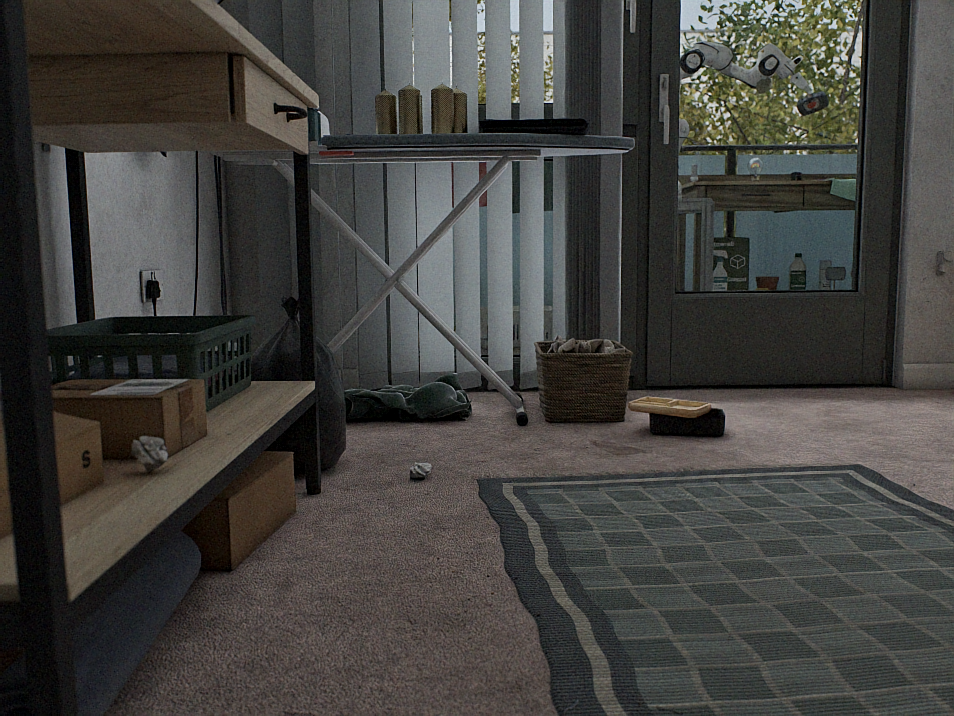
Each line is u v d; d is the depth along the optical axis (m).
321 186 3.139
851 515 1.731
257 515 1.596
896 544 1.561
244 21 3.064
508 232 3.083
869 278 3.205
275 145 1.744
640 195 3.191
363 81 2.978
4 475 0.883
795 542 1.581
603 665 1.130
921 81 3.067
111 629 1.063
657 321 3.234
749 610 1.292
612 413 2.671
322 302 3.139
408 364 3.130
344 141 2.535
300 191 1.847
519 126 2.633
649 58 3.125
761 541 1.589
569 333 3.063
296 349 2.068
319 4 3.054
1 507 0.878
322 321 3.146
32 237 0.706
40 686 0.742
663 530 1.658
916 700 1.028
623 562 1.494
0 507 0.876
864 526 1.663
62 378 1.471
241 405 1.612
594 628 1.239
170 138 1.606
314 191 3.070
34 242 0.709
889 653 1.149
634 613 1.288
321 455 2.071
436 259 3.067
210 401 1.558
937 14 3.036
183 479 1.101
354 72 2.952
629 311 3.230
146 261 2.383
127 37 1.218
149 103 1.331
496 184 3.018
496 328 3.082
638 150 3.169
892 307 3.236
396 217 3.033
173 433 1.228
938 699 1.029
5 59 0.673
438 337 3.105
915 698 1.033
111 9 1.073
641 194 3.190
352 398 2.672
